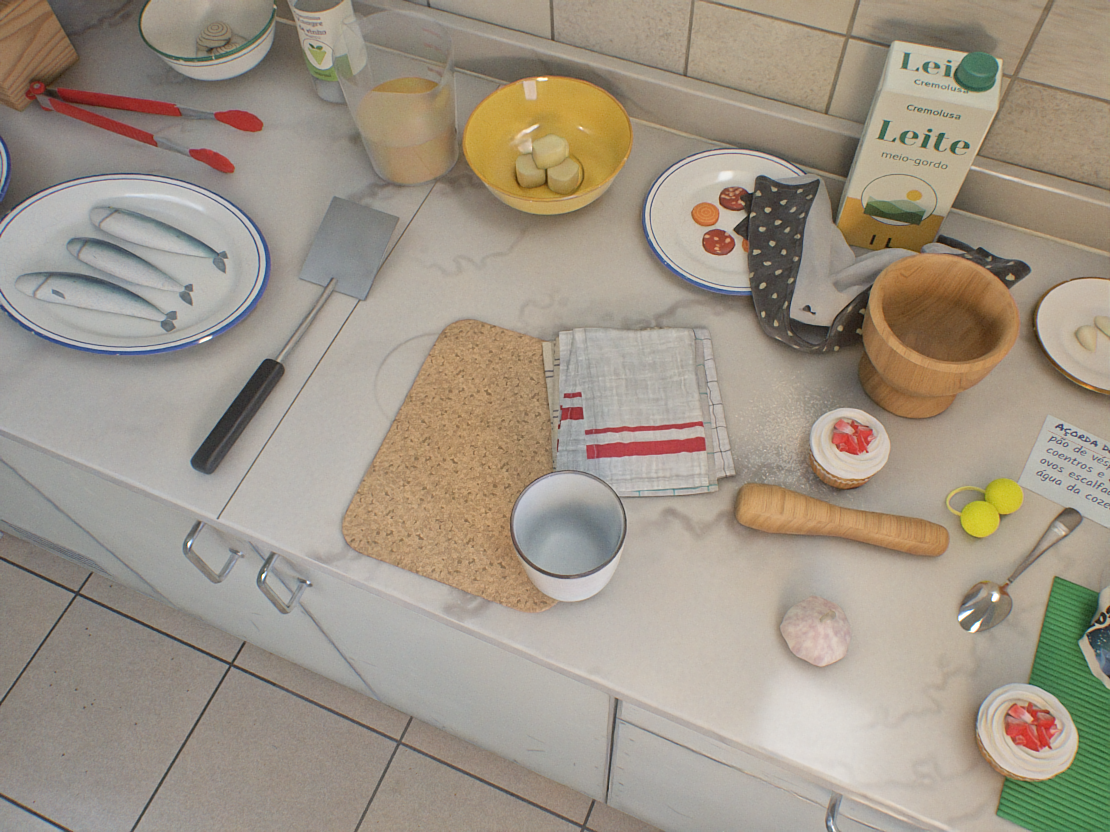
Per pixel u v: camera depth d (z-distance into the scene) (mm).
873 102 854
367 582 794
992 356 757
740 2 899
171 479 846
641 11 952
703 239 949
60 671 1676
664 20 950
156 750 1605
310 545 811
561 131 1019
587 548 790
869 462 787
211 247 966
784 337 872
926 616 766
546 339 908
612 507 740
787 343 879
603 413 838
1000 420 851
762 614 771
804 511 776
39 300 935
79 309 932
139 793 1572
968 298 822
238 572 1100
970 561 787
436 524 814
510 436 853
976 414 855
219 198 974
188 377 898
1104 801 692
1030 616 763
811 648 727
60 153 1047
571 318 919
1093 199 896
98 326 922
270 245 974
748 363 888
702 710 735
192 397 887
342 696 1641
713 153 997
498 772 1572
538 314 922
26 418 881
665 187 978
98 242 951
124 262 936
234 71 1058
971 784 703
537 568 699
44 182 1026
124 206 994
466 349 901
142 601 1735
